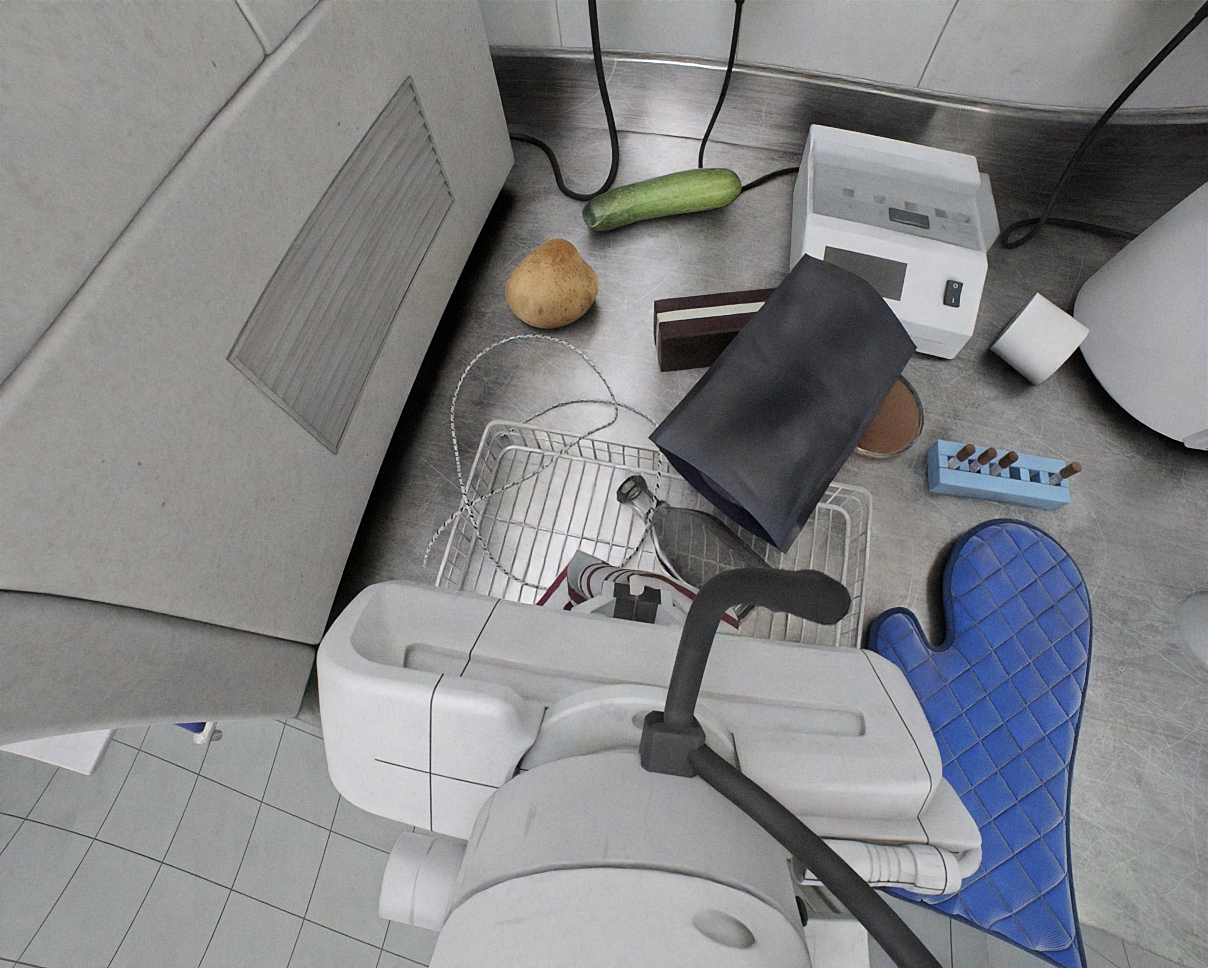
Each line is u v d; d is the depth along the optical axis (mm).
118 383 205
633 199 535
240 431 285
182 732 1232
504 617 189
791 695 167
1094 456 437
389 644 162
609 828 91
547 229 573
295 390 323
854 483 445
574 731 141
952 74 482
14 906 1114
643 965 67
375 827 1134
